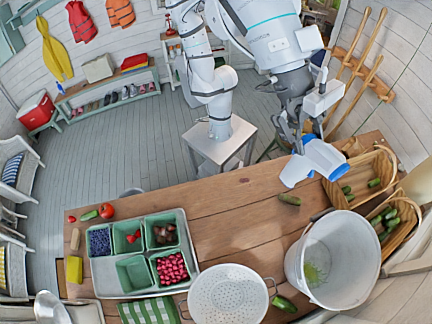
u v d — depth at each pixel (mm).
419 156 638
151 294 473
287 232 605
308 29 187
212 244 592
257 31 216
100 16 1340
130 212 652
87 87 1785
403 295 206
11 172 1120
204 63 651
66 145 1895
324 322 319
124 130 1970
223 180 725
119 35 1646
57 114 1927
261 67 265
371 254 353
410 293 188
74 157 1779
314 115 231
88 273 502
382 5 500
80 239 574
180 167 1687
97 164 1719
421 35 365
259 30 213
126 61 1845
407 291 206
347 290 346
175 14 493
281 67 251
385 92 738
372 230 368
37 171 1672
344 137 1322
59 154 1813
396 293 238
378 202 635
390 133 846
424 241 379
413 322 100
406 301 176
